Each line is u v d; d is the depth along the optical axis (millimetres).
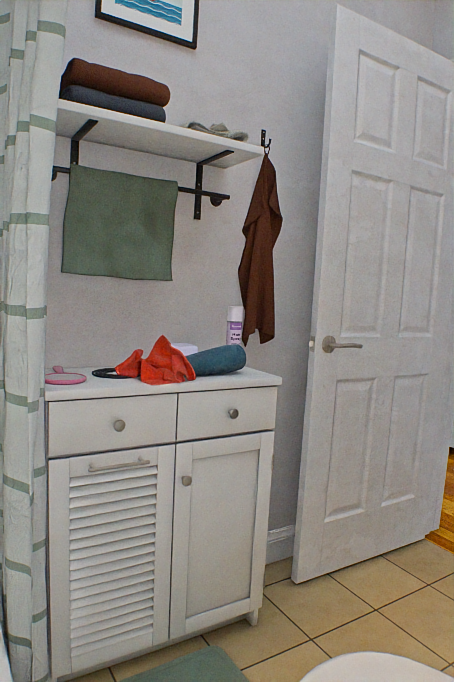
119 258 1373
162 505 1278
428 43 2072
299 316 1860
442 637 1504
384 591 1753
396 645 1465
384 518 1985
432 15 2067
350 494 1861
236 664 1363
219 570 1415
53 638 1158
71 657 1190
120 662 1341
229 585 1442
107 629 1243
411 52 1747
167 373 1262
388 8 1921
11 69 849
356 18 1594
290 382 1876
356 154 1663
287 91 1706
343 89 1600
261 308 1711
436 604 1680
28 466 837
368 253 1752
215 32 1530
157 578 1297
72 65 1121
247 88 1619
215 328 1668
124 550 1243
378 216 1757
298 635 1499
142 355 1537
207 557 1386
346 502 1855
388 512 1993
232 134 1380
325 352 1698
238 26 1571
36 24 787
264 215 1670
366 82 1653
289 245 1793
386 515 1989
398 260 1836
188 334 1615
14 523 852
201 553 1373
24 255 821
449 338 2113
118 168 1423
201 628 1398
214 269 1637
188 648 1418
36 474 915
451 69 1874
